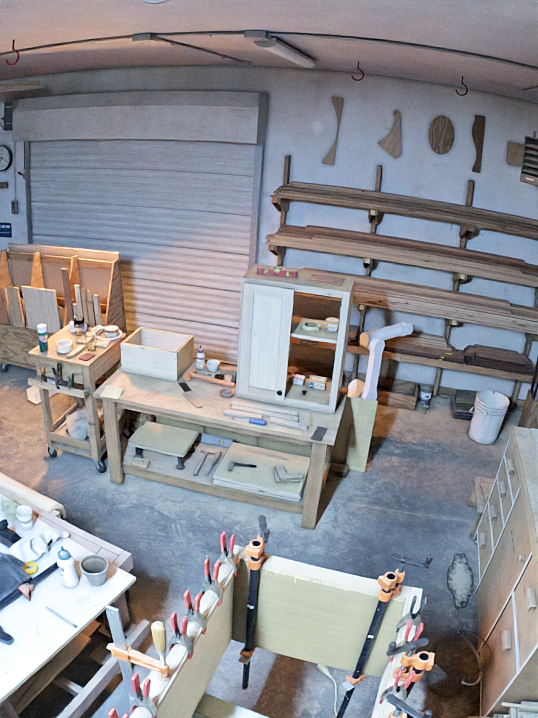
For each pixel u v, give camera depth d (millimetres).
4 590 1835
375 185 4479
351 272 4924
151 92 4464
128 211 5172
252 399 3441
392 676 1239
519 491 2571
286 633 1730
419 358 4624
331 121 4432
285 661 2478
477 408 4367
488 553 2874
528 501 2359
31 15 1625
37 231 5513
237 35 2473
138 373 3639
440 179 4394
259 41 2442
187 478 3573
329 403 3319
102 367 3606
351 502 3688
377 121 4335
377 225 4697
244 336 3263
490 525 2993
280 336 3206
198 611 1339
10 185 5425
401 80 4137
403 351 4674
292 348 5361
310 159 4612
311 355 5340
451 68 2850
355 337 4735
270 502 3462
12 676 1505
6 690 1444
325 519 3519
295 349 5358
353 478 3937
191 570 3032
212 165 4824
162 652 1145
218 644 1667
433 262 4314
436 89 4091
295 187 4528
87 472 3774
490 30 1512
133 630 2322
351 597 1568
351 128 4415
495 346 4835
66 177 5202
